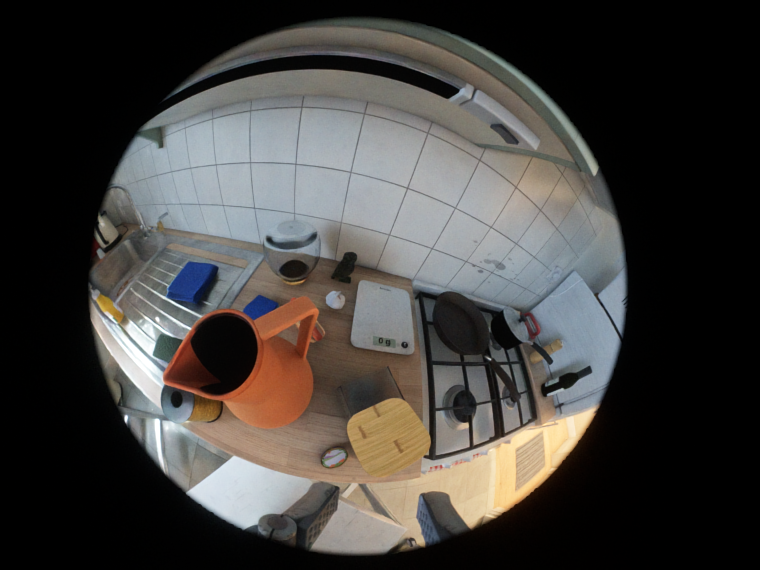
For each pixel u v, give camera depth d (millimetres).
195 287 335
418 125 239
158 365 184
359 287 480
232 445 162
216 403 191
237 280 410
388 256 526
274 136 273
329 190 385
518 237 377
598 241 229
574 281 354
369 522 160
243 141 270
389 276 571
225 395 78
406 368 360
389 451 140
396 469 118
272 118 236
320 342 362
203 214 438
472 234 416
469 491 477
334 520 158
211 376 115
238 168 328
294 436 214
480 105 72
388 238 477
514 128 73
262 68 60
